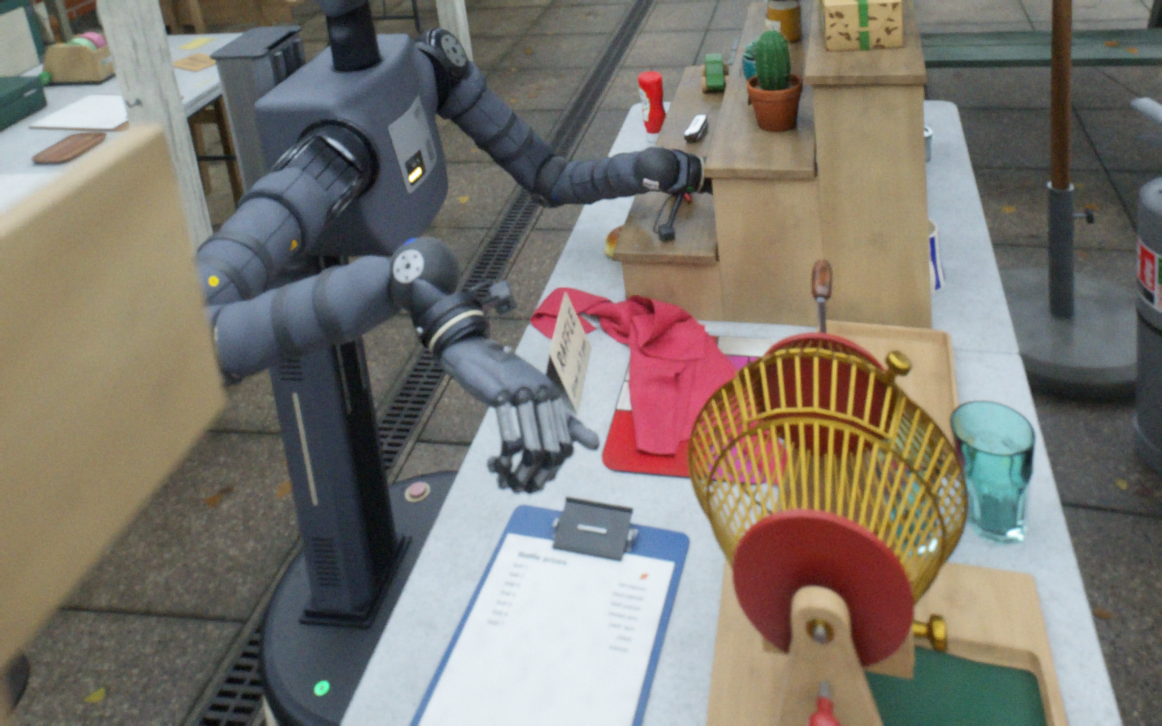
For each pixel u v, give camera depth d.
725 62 4.832
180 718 2.023
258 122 1.494
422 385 2.820
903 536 0.879
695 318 1.688
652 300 1.642
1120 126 3.813
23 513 0.299
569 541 1.287
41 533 0.305
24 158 2.704
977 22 4.976
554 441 0.927
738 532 0.907
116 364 0.332
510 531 1.321
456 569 1.283
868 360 1.070
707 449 0.980
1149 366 2.258
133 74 2.626
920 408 0.944
